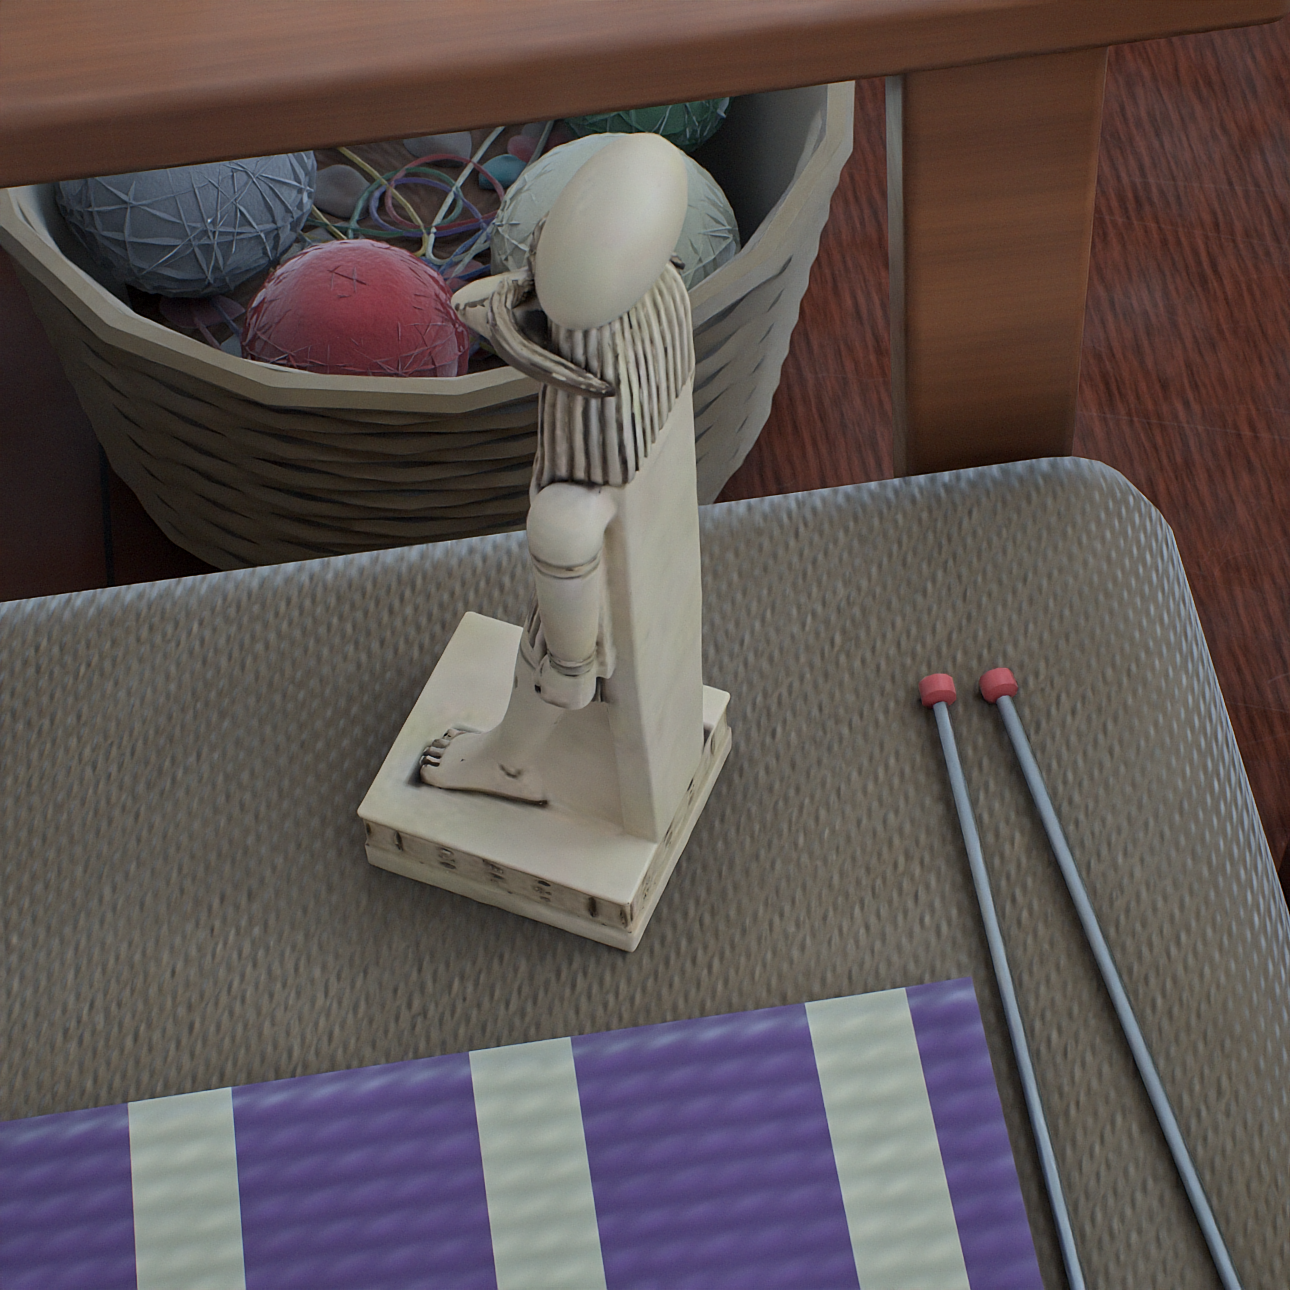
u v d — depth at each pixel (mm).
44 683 822
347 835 791
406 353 1178
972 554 833
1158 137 1480
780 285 1198
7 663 826
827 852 782
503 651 791
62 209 1238
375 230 1309
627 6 720
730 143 1346
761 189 1321
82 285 1153
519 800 766
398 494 1190
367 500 1192
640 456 634
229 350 1265
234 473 1199
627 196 583
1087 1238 722
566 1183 728
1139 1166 731
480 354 1267
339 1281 717
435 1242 721
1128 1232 722
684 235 1197
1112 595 824
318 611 831
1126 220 1450
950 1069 739
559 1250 718
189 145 721
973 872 772
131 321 1144
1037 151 777
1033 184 786
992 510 840
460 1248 720
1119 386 1394
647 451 638
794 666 815
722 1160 729
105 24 722
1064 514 839
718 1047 745
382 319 1175
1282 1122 738
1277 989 763
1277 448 1374
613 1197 725
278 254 1253
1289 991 766
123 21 723
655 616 690
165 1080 755
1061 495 842
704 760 779
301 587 838
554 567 643
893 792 792
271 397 1128
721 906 775
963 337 831
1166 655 817
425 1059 747
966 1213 719
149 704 817
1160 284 1428
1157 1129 736
